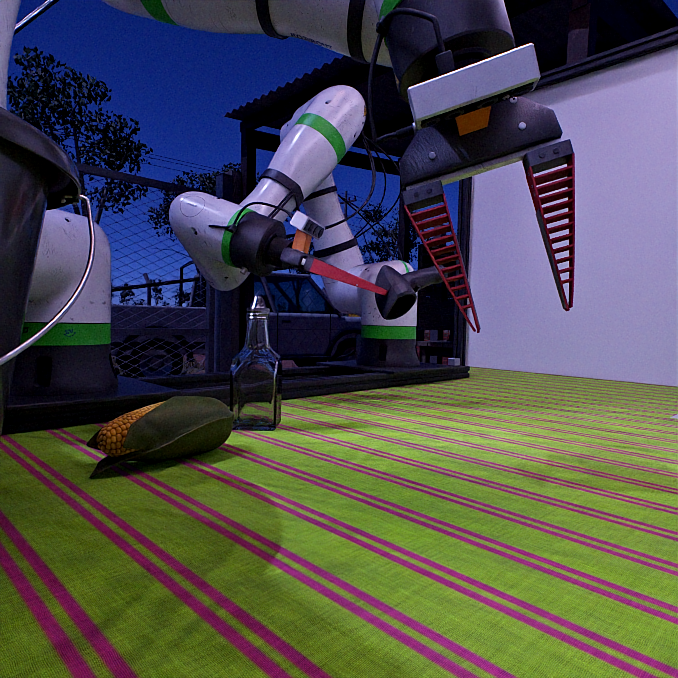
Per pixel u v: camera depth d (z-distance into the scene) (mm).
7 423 611
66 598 265
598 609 266
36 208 310
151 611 254
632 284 1317
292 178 1042
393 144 4029
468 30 391
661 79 1271
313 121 1066
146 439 467
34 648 226
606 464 539
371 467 504
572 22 1825
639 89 1304
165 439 481
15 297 303
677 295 1248
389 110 3271
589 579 297
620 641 241
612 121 1348
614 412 859
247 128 3278
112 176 2741
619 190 1337
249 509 388
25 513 374
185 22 661
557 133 411
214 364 3271
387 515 383
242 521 365
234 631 239
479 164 427
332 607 260
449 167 425
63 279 668
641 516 397
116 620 247
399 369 1127
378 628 244
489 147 418
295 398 918
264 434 634
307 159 1049
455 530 359
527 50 358
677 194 1247
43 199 322
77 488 427
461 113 383
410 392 1030
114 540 332
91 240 349
